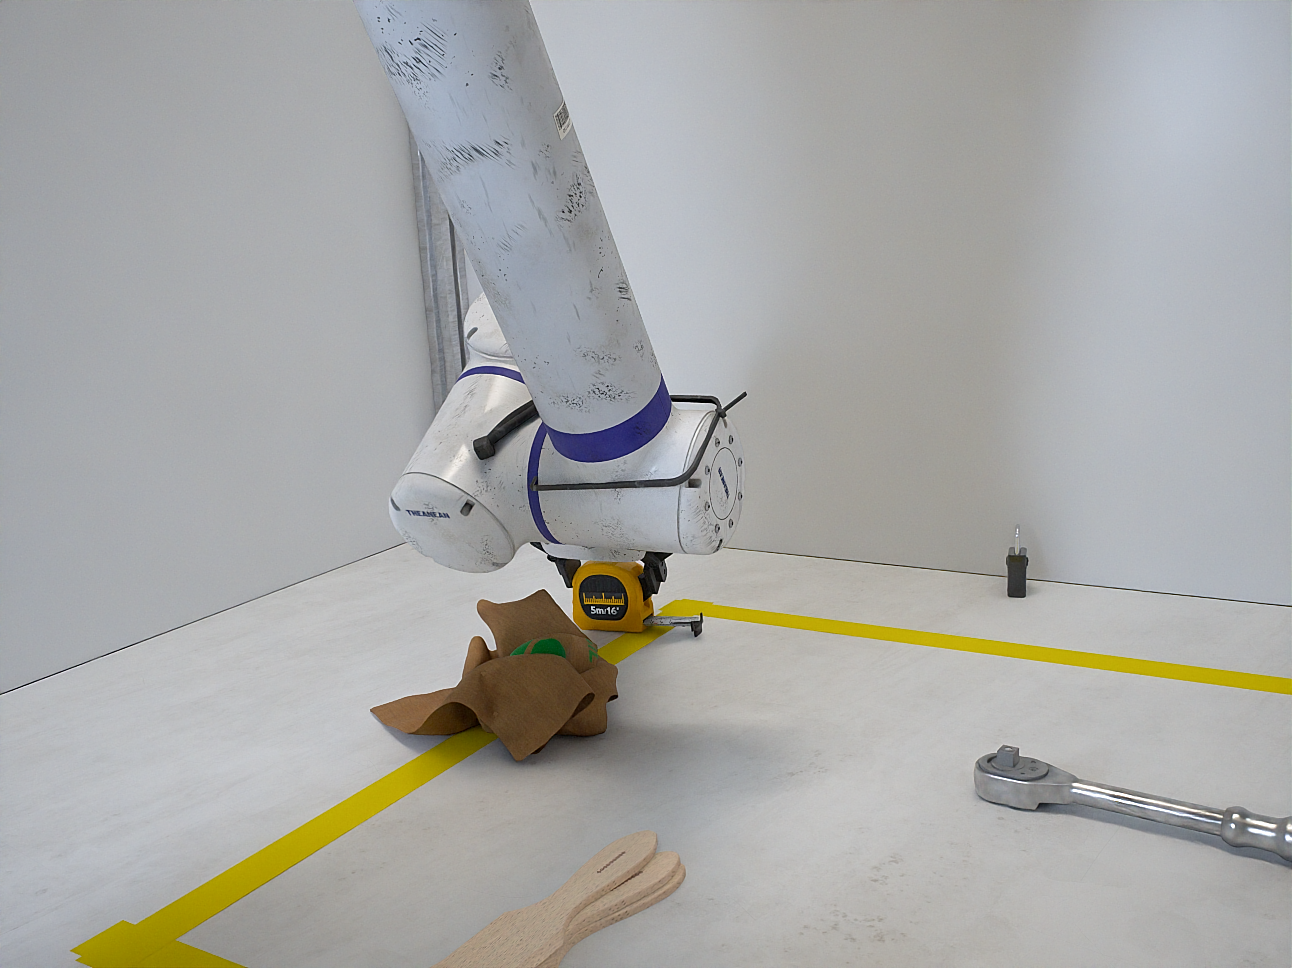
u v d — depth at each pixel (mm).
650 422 833
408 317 1590
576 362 782
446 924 747
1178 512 1234
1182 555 1240
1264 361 1166
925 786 884
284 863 828
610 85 1453
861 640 1175
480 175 696
